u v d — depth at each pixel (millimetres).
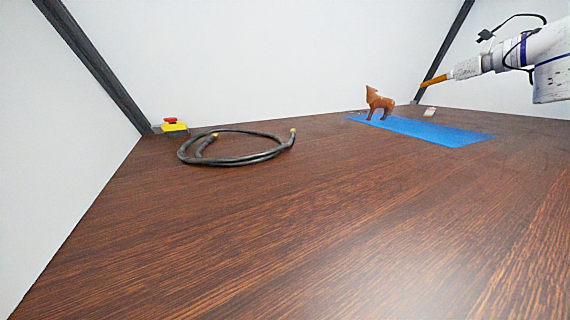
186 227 219
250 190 293
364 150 460
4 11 261
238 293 152
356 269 171
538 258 183
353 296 150
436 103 1253
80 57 406
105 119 401
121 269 171
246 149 464
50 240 186
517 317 137
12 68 233
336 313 139
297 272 168
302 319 135
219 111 678
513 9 837
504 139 550
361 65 875
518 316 138
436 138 552
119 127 449
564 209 252
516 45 375
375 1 697
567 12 731
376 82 1011
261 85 692
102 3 393
